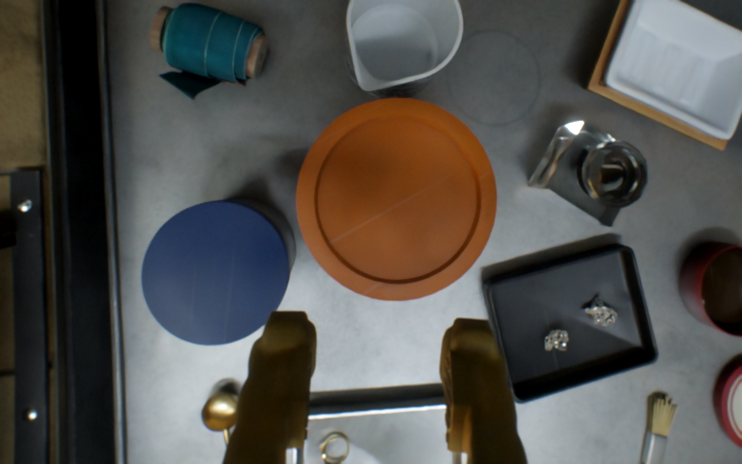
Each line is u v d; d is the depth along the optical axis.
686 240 0.441
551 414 0.415
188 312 0.302
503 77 0.430
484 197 0.307
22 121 0.318
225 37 0.354
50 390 0.310
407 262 0.301
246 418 0.145
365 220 0.300
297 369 0.163
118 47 0.390
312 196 0.294
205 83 0.375
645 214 0.438
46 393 0.305
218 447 0.380
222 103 0.398
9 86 0.318
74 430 0.320
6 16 0.321
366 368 0.398
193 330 0.302
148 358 0.378
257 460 0.132
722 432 0.433
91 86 0.373
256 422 0.144
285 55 0.407
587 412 0.419
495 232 0.419
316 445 0.385
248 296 0.307
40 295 0.307
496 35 0.432
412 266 0.302
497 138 0.425
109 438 0.362
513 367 0.409
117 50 0.390
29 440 0.301
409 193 0.305
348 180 0.300
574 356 0.417
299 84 0.407
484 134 0.424
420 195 0.305
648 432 0.421
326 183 0.298
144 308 0.380
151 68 0.393
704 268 0.414
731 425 0.425
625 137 0.441
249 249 0.309
